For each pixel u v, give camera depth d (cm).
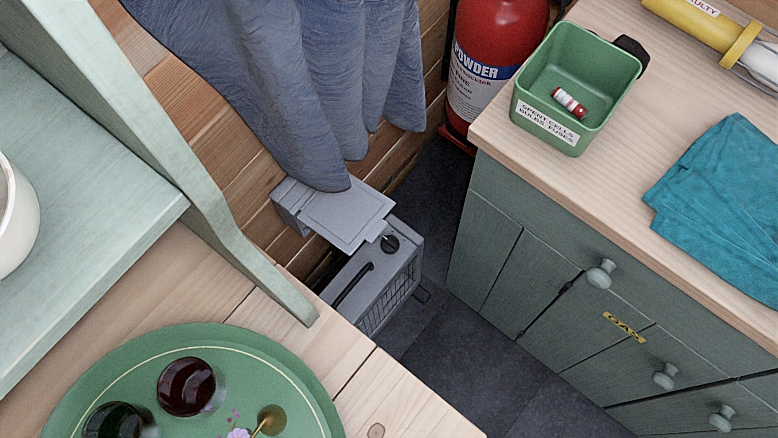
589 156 78.2
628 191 76.5
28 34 30.4
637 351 103.5
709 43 79.9
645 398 121.7
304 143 69.9
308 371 68.5
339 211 96.2
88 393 69.6
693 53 82.6
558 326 120.8
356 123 68.3
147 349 71.0
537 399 155.5
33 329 38.6
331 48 54.2
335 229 94.8
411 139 143.8
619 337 104.0
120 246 40.2
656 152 78.1
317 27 52.7
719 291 72.3
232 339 71.2
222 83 68.4
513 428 153.4
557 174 77.5
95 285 39.7
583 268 92.3
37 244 40.4
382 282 126.4
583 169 77.6
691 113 79.8
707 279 72.8
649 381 110.7
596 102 80.2
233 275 74.2
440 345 160.3
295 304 65.9
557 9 109.1
